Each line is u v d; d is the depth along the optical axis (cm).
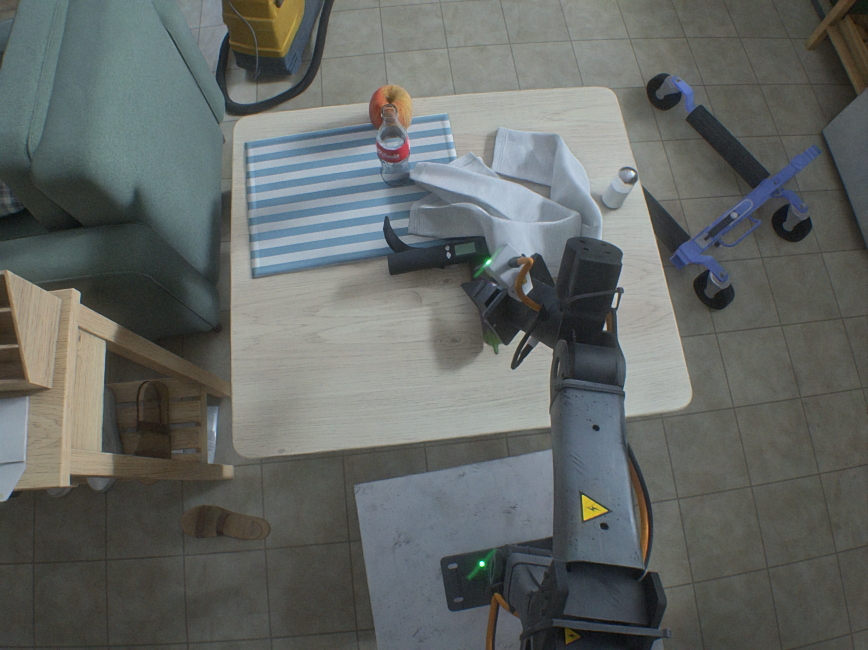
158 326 131.0
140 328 130.5
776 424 153.5
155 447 127.2
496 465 81.3
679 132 181.8
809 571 141.6
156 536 143.2
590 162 92.9
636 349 83.5
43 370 73.1
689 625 137.9
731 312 163.3
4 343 75.8
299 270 86.4
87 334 86.5
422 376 82.0
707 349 159.9
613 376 50.8
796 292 165.5
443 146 93.2
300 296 85.4
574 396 48.4
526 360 82.8
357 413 80.3
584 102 96.5
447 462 150.0
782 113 185.4
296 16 174.8
